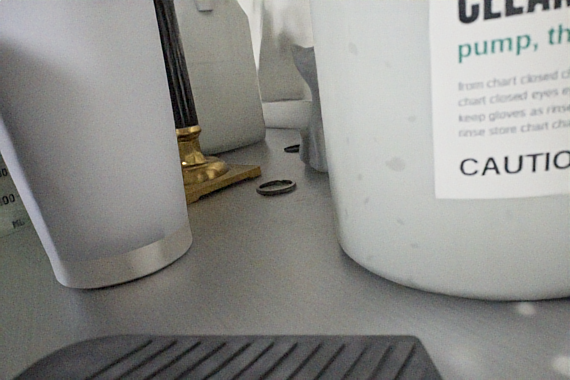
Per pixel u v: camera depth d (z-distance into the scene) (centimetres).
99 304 16.9
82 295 17.9
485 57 10.6
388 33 11.8
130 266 18.3
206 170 32.6
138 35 17.0
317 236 20.6
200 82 46.9
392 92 12.3
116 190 17.1
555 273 12.1
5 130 16.0
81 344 10.1
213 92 48.1
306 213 24.3
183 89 32.0
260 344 10.4
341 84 14.0
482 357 11.0
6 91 15.2
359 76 13.1
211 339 10.4
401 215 13.4
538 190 11.4
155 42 18.3
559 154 11.0
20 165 16.5
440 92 11.4
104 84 16.0
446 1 10.6
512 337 11.6
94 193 16.8
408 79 11.8
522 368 10.4
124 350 9.8
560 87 10.5
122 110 16.6
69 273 18.2
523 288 12.4
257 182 33.3
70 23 14.9
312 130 33.1
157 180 18.5
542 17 10.0
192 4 45.4
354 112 13.7
